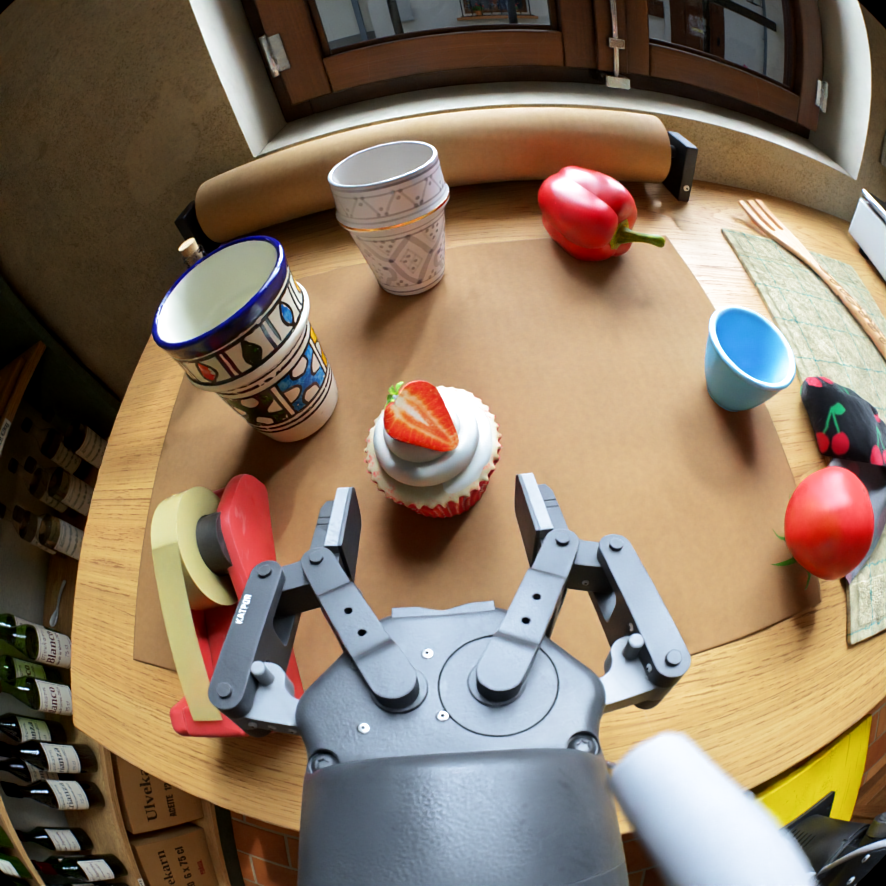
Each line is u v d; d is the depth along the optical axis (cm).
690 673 16.1
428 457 18.2
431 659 10.2
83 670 20.1
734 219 32.8
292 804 15.4
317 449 26.1
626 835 59.4
